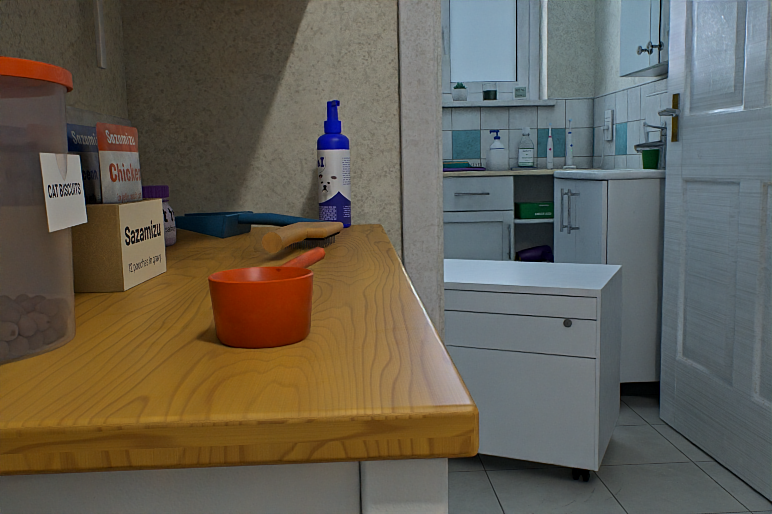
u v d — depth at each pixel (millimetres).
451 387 308
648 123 3069
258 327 377
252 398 299
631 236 2470
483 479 2010
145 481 294
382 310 475
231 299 376
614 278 2082
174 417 279
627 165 3328
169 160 1212
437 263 1249
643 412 2517
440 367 338
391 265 689
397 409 283
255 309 375
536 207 3541
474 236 3504
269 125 1213
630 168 3293
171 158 1212
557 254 3007
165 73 1194
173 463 280
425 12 1192
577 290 1857
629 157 3302
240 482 296
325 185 1101
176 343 397
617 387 2239
